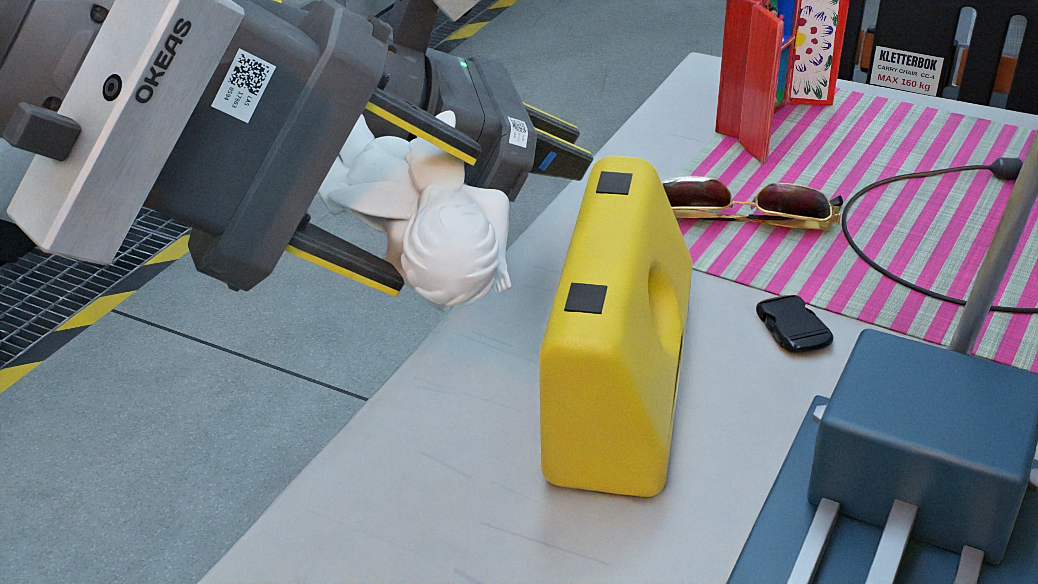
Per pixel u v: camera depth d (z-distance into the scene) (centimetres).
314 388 200.5
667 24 321.7
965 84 137.2
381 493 65.0
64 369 206.6
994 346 73.8
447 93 71.5
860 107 100.4
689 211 86.7
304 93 43.4
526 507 63.9
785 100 100.6
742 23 90.6
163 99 33.6
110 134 33.0
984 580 57.6
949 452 56.0
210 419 194.8
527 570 60.3
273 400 198.3
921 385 59.9
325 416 194.6
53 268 235.8
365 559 61.2
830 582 57.7
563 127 79.4
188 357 208.4
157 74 33.0
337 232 240.5
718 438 67.9
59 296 224.6
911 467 57.0
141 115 33.4
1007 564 58.3
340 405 196.8
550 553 61.2
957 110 99.9
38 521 177.2
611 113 280.0
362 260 48.6
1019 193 56.9
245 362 206.8
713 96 103.3
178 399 199.2
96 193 33.7
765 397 70.7
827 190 89.5
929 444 56.4
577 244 65.7
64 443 191.1
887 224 85.5
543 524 62.9
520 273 82.0
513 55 308.1
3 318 221.8
